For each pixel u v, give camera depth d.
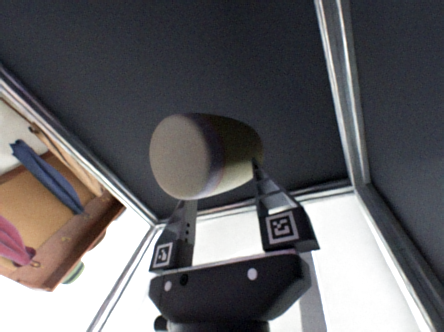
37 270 1.455
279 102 0.326
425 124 0.155
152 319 1.906
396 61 0.166
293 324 1.357
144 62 0.326
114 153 0.473
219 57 0.300
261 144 0.204
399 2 0.141
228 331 0.089
